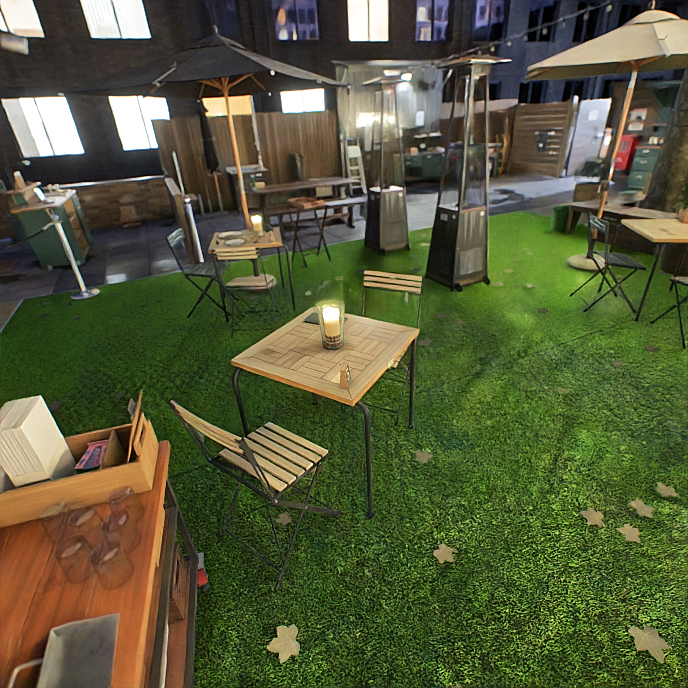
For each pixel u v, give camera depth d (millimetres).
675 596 1596
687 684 1357
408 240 5868
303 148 9707
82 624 901
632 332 3451
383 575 1732
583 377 2917
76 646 872
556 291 4304
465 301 4196
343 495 2121
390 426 2574
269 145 9360
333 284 4858
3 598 976
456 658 1459
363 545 1861
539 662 1429
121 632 894
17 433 1072
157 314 4351
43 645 880
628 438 2364
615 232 3899
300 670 1445
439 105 10536
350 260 5652
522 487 2102
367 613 1608
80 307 4655
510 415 2594
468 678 1401
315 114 9493
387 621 1579
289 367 1865
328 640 1532
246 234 4217
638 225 3668
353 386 1704
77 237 6148
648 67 4551
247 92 4765
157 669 1049
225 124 8808
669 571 1685
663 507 1952
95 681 814
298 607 1643
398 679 1407
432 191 10314
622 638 1483
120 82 3334
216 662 1490
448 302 4215
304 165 9884
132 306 4600
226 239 4075
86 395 3058
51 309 4660
